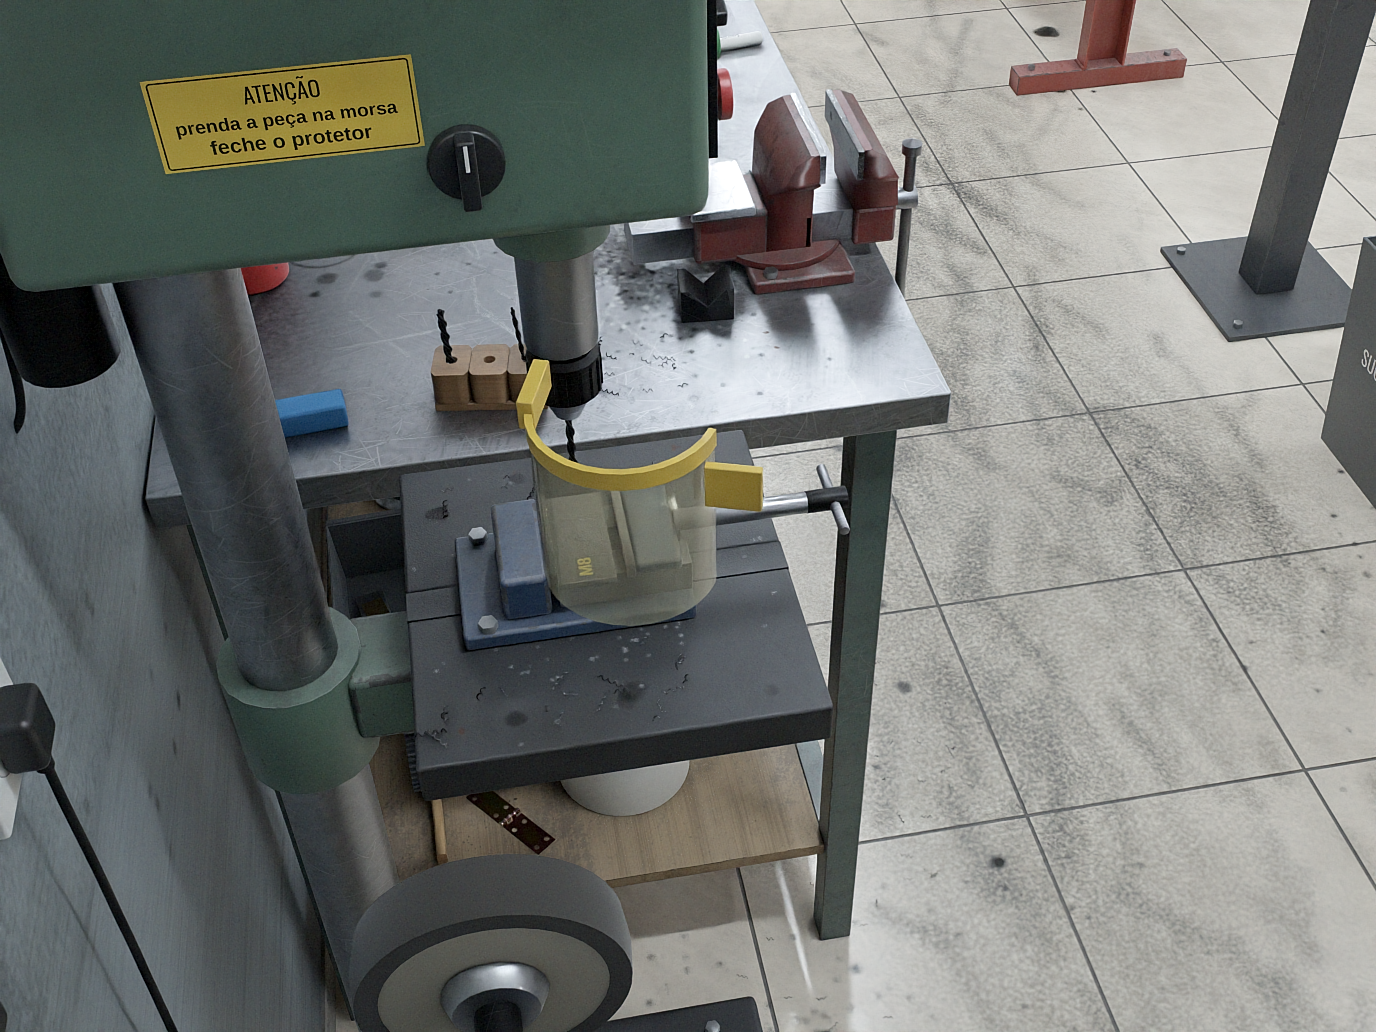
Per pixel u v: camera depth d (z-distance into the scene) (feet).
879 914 6.513
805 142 4.633
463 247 5.059
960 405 9.058
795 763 6.311
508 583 3.421
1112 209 10.620
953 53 12.442
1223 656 7.541
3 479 3.050
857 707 5.417
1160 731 7.204
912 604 7.861
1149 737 7.180
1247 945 6.357
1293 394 9.050
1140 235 10.367
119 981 3.369
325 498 4.276
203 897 4.272
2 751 2.672
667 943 6.437
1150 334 9.530
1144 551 8.098
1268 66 12.128
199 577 4.810
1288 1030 6.072
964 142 11.365
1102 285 9.940
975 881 6.622
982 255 10.238
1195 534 8.183
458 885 2.549
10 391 3.172
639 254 4.813
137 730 3.811
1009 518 8.321
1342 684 7.388
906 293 9.932
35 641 3.112
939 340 9.543
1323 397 9.022
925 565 8.070
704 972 6.332
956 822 6.852
